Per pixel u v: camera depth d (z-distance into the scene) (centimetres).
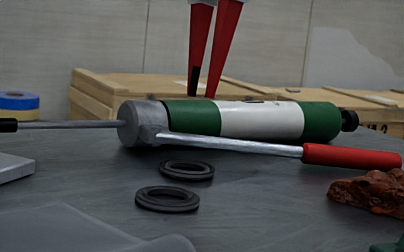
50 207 51.9
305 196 65.1
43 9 349.8
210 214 56.7
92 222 49.5
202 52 70.1
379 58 470.8
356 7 450.9
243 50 414.8
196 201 57.5
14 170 59.6
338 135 98.6
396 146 95.1
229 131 81.1
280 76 432.7
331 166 77.1
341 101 387.5
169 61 391.7
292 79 437.9
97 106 315.7
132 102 75.5
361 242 53.9
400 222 60.2
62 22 356.1
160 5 381.3
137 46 379.9
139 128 74.3
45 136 78.1
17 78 350.9
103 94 313.2
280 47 427.8
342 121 94.1
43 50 354.4
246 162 76.1
